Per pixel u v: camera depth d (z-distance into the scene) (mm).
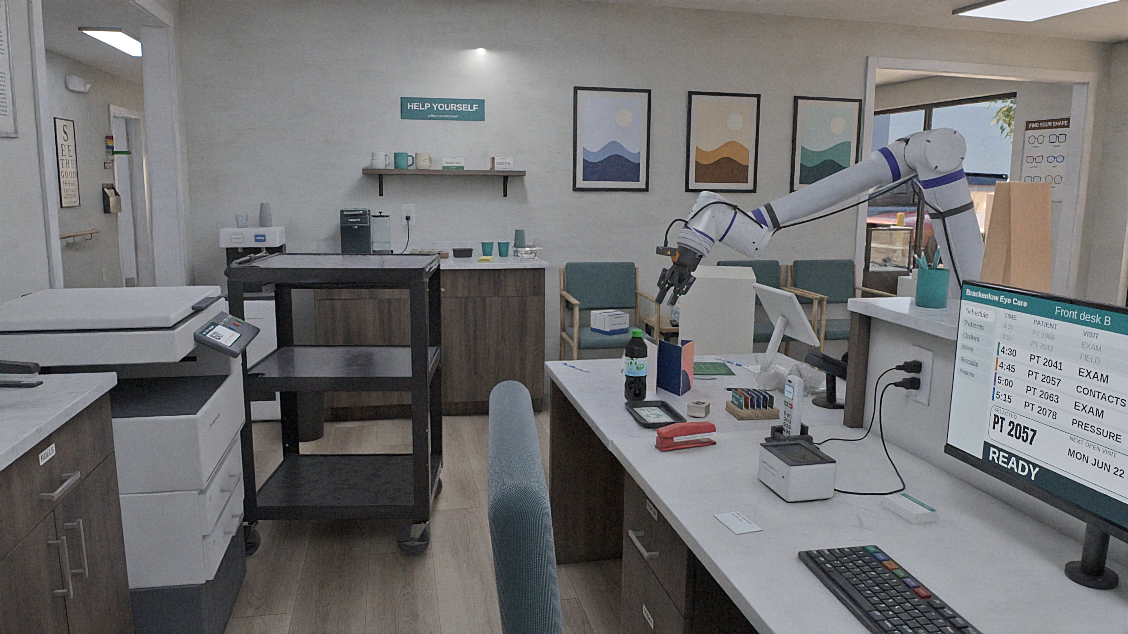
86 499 1659
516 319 4462
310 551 2847
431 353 3119
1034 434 1218
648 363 2318
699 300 4011
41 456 1450
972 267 2136
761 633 1105
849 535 1366
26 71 2427
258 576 2656
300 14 4390
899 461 1739
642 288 5103
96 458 1724
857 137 5237
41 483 1447
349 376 2730
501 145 4756
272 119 4451
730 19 4932
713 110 4994
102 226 7624
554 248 4933
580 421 2707
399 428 4297
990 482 1545
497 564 735
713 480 1621
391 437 4144
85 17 5153
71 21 5277
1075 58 5529
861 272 5413
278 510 2753
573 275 4870
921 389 1743
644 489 1629
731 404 2093
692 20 4881
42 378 1744
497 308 4428
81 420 1648
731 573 1230
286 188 4530
